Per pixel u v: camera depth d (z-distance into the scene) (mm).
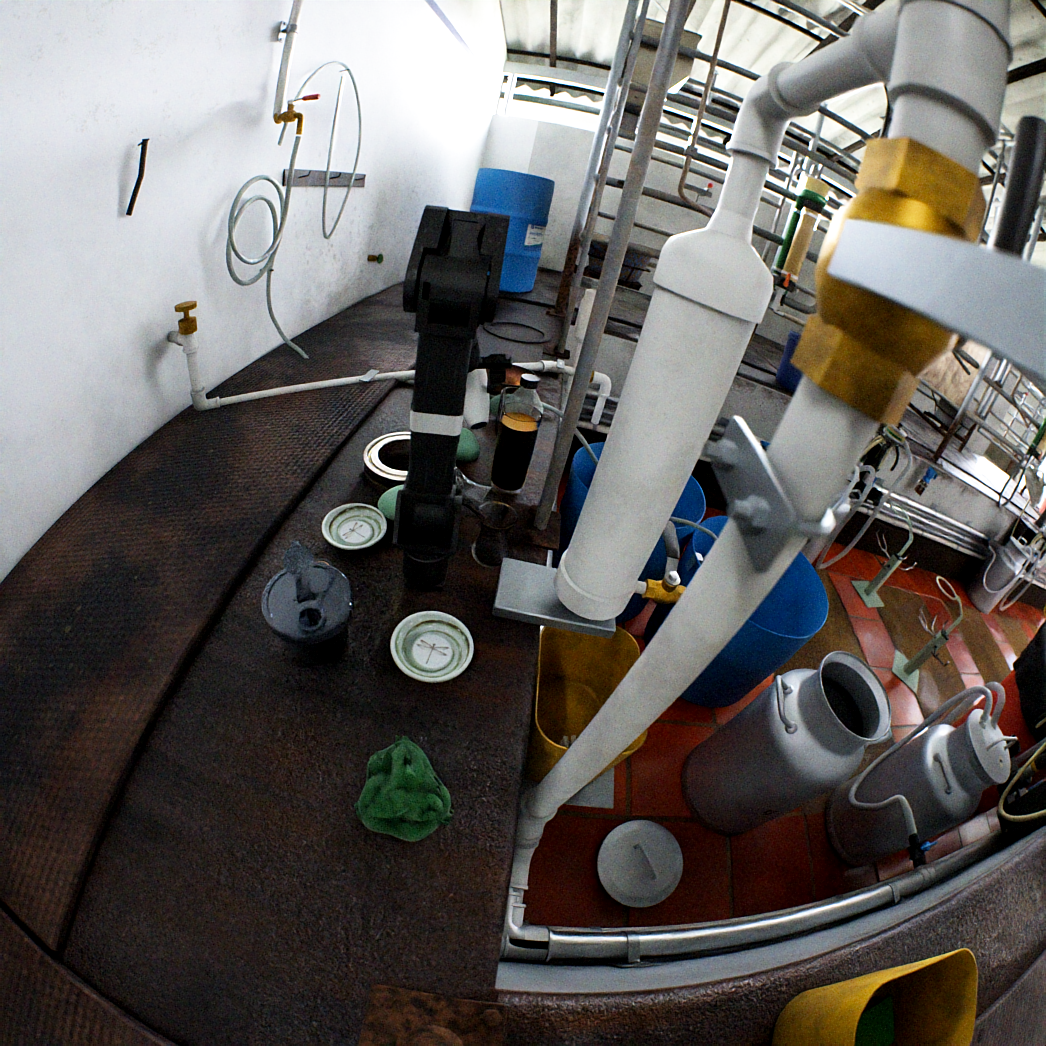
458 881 308
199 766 320
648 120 327
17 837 150
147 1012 107
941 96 51
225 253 734
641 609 1565
